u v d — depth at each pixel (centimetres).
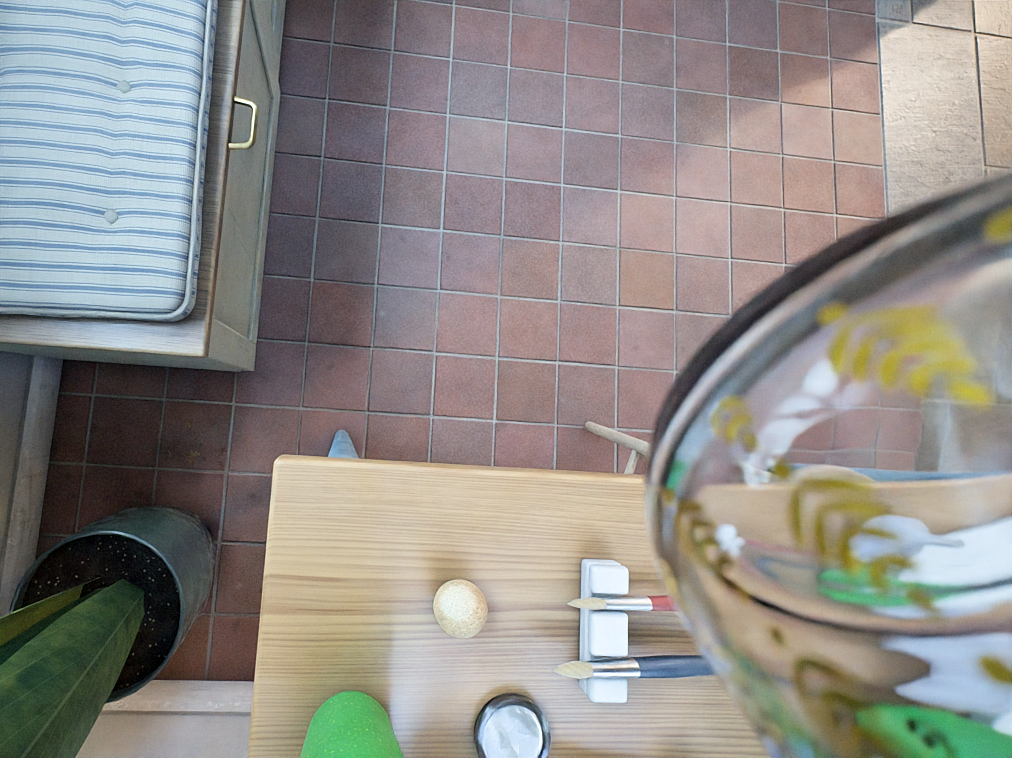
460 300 106.3
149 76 53.2
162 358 69.9
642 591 28.2
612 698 25.8
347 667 26.2
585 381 107.1
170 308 51.7
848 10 124.2
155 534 73.5
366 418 102.0
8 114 50.5
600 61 115.7
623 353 108.7
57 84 51.4
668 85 116.8
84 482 95.2
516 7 115.0
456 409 103.8
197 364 80.8
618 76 115.7
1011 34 128.2
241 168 74.0
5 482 85.2
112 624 56.8
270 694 25.7
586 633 26.8
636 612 28.0
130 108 52.4
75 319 54.1
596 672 25.4
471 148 110.2
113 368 98.0
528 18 115.0
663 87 117.0
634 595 28.1
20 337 53.3
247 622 95.4
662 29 118.2
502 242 109.0
